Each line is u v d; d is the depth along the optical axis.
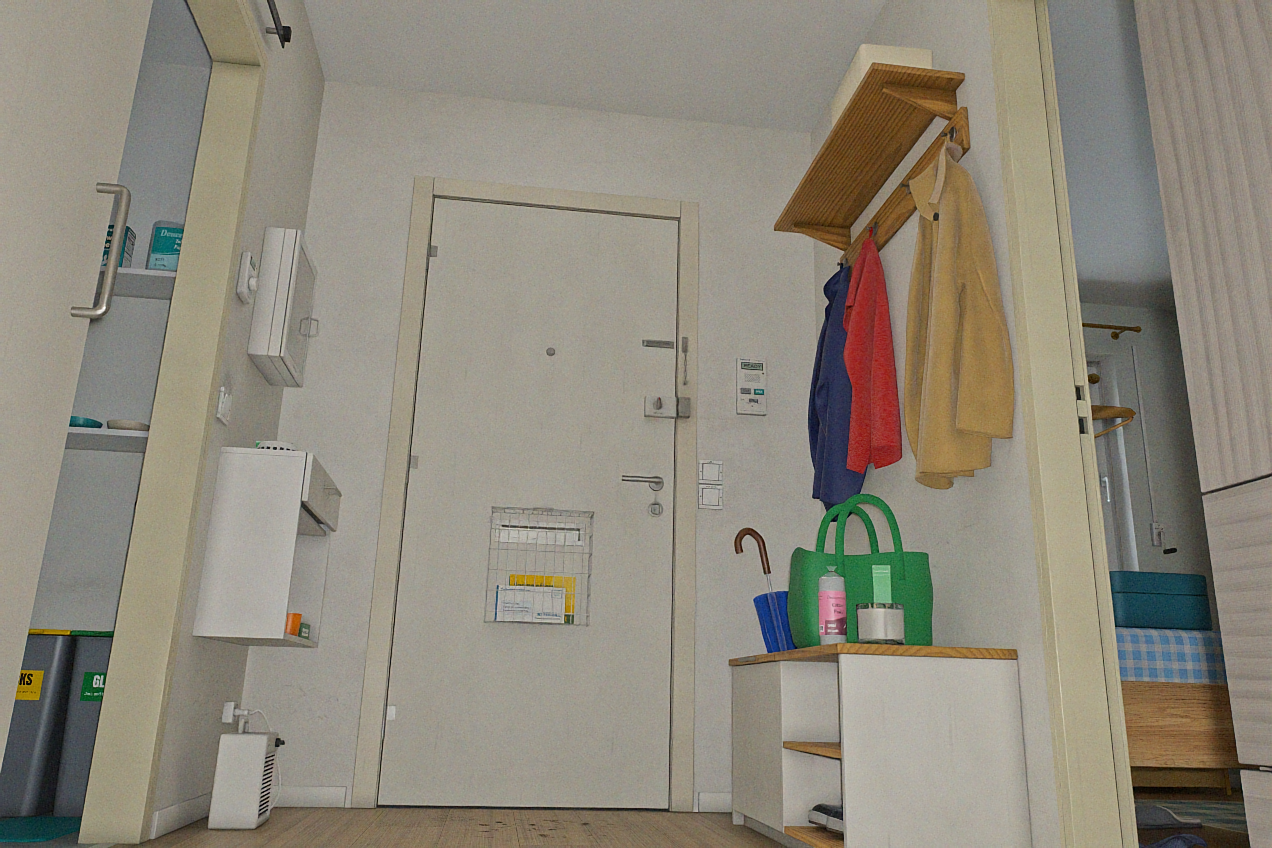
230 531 2.507
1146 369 5.251
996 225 2.266
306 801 2.891
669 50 3.341
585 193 3.574
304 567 2.992
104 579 2.989
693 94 3.580
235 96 2.657
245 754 2.438
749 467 3.391
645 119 3.713
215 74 2.666
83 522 3.026
